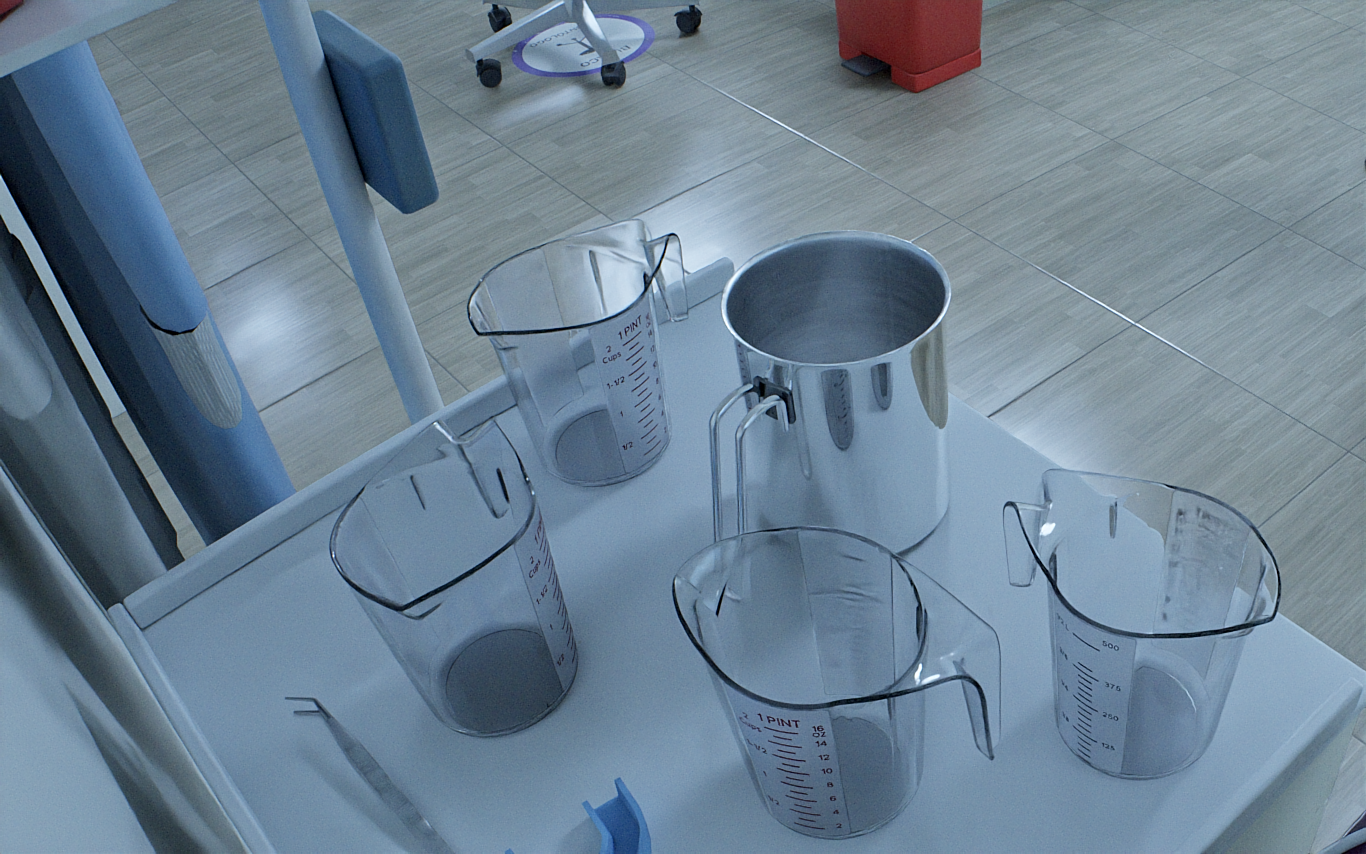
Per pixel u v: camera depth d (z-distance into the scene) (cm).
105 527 65.3
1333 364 219.7
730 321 61.0
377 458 68.9
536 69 272.5
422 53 277.0
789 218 237.0
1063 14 302.9
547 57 276.5
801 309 67.3
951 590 68.1
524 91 265.6
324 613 63.7
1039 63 284.5
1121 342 218.9
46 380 54.4
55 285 171.6
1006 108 269.5
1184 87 281.7
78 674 67.7
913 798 59.8
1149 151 261.6
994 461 74.7
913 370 60.9
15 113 55.8
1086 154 258.9
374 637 63.0
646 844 55.5
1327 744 64.2
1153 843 59.2
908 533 68.4
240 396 64.7
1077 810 60.1
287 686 60.5
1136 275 232.1
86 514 64.3
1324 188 257.5
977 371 211.2
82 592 105.0
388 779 56.8
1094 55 289.1
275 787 56.6
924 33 261.5
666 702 62.0
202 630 62.2
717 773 59.7
